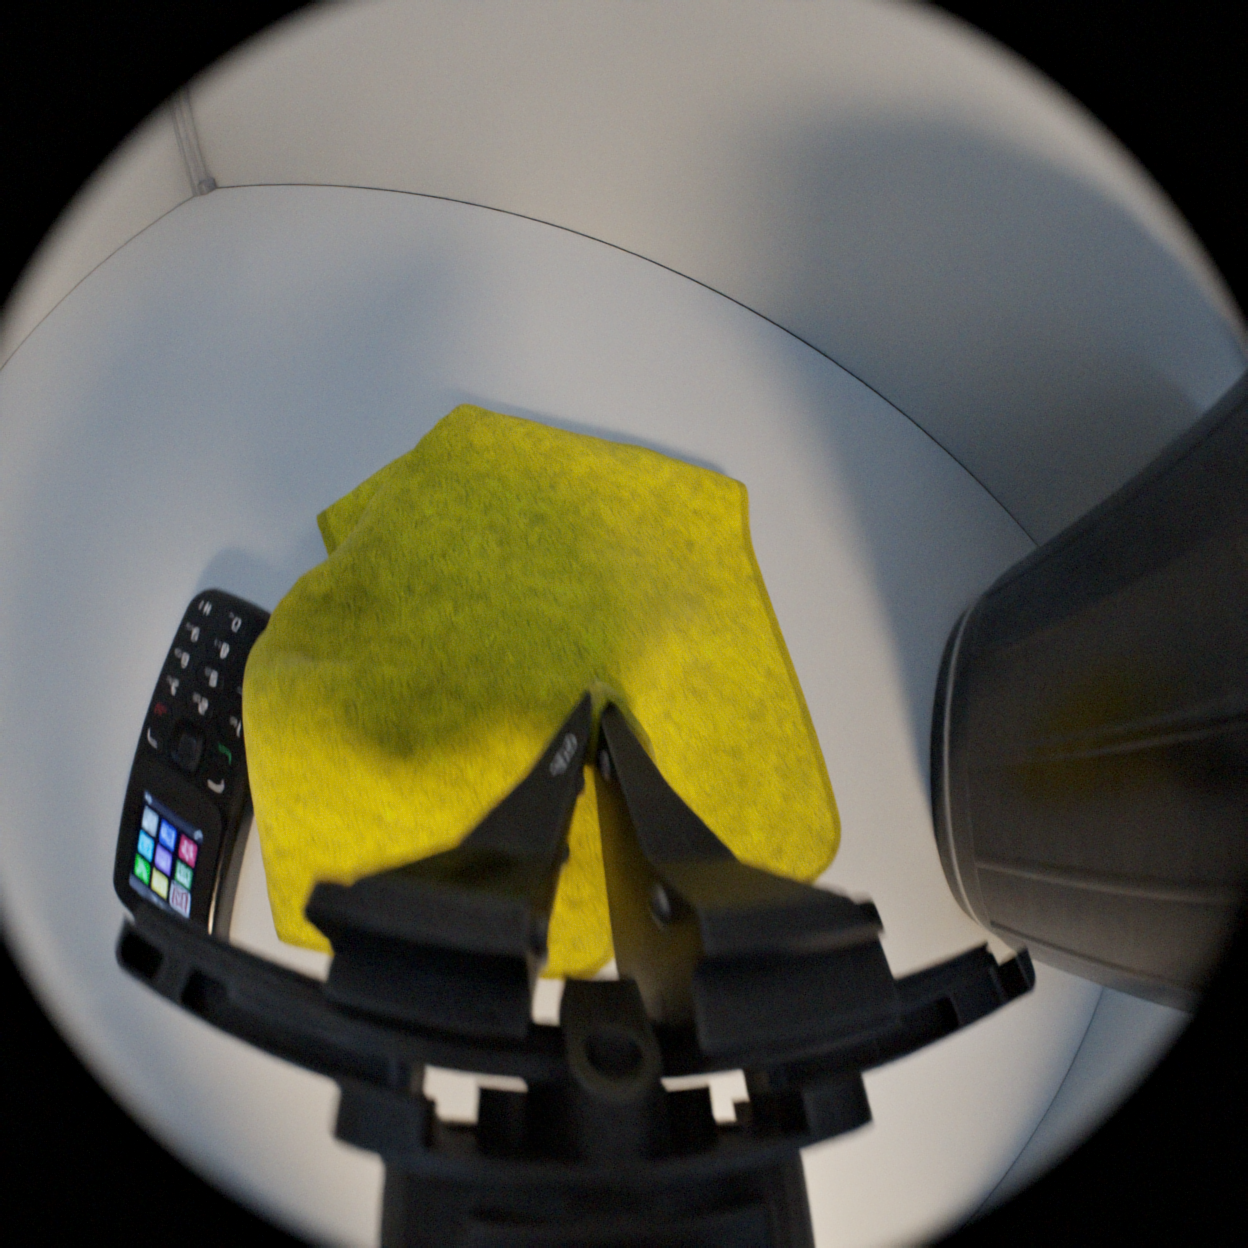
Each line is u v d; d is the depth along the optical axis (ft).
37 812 0.215
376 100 0.455
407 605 0.432
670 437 0.628
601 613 0.432
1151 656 0.225
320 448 0.493
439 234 0.690
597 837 0.390
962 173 0.330
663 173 0.587
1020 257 0.394
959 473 0.847
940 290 0.555
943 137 0.290
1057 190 0.236
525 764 0.413
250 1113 0.193
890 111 0.297
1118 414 0.475
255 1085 0.220
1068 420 0.581
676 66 0.356
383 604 0.424
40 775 0.235
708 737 0.496
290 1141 0.193
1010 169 0.265
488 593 0.443
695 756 0.484
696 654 0.509
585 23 0.287
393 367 0.556
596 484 0.507
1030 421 0.653
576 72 0.400
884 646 0.616
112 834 0.272
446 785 0.381
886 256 0.559
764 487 0.644
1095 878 0.239
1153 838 0.179
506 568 0.450
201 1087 0.179
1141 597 0.249
